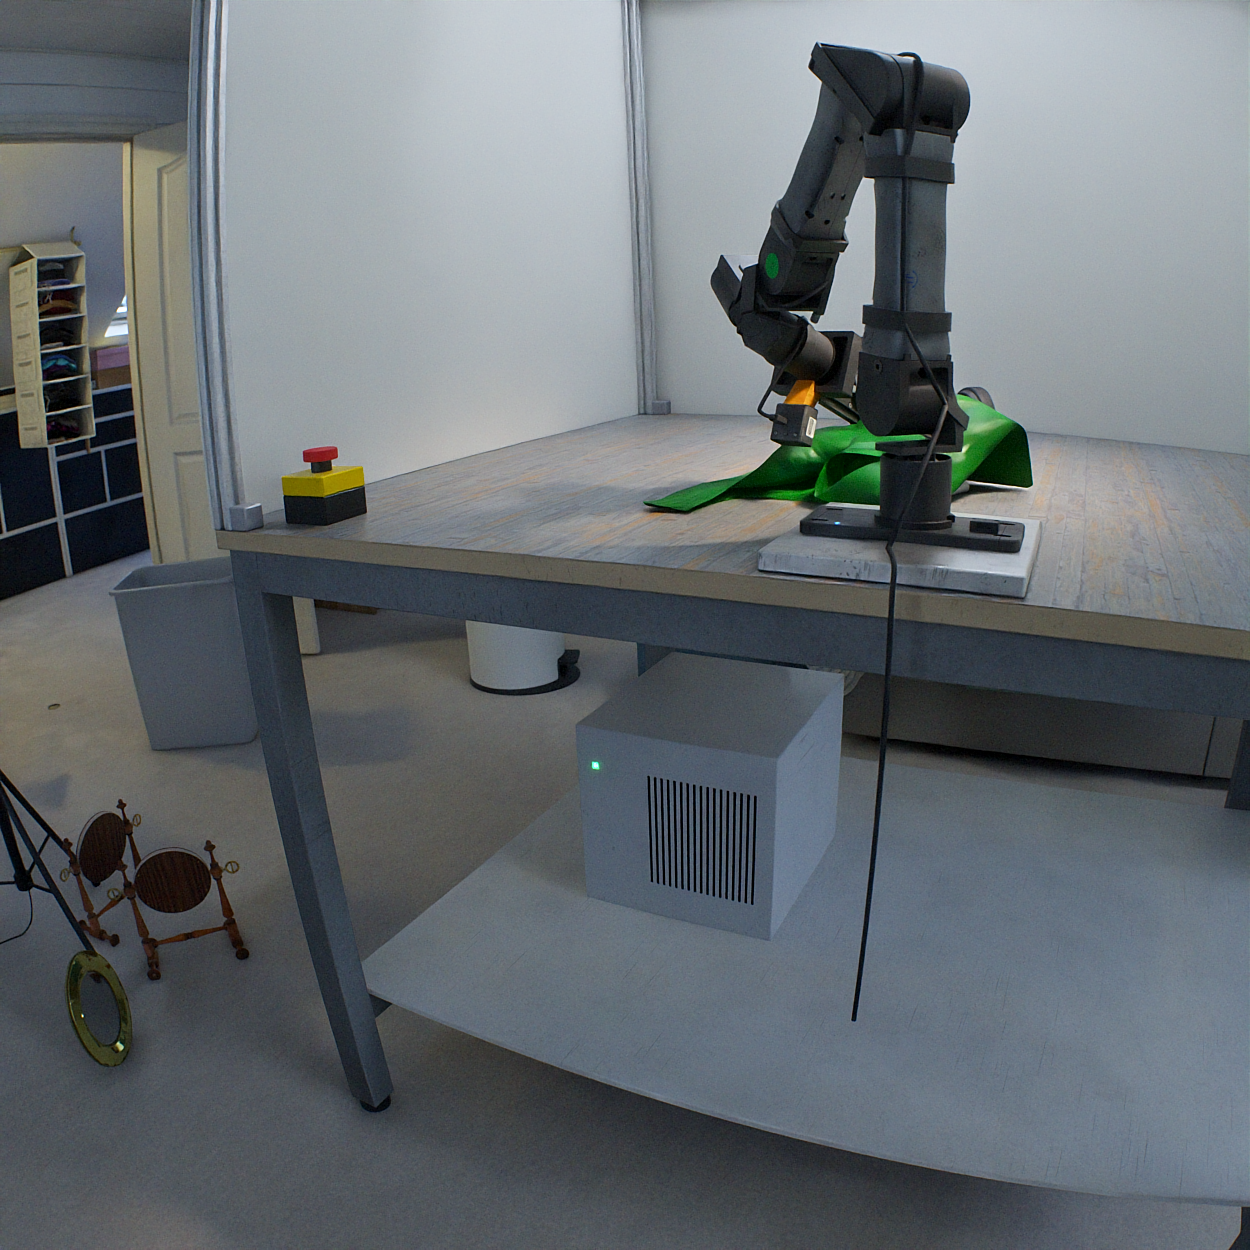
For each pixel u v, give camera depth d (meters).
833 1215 1.076
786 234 0.837
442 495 1.137
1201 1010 1.050
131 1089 1.282
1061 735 2.206
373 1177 1.164
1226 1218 0.902
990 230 1.528
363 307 1.197
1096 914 1.307
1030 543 0.745
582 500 1.061
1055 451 1.377
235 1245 1.006
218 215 0.921
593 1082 1.371
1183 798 2.044
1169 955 1.178
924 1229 1.027
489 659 2.918
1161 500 1.009
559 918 1.425
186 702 2.548
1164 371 1.454
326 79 1.048
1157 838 1.487
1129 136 1.344
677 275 1.835
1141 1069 0.973
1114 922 1.280
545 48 1.463
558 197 1.572
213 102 0.879
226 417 0.994
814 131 0.762
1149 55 1.267
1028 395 1.591
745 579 0.745
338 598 0.974
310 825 1.138
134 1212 1.029
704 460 1.309
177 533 3.236
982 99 1.449
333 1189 1.134
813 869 1.511
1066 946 1.245
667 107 1.727
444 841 2.106
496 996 1.244
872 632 0.719
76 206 3.790
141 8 2.252
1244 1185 0.744
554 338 1.623
